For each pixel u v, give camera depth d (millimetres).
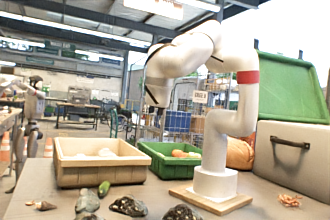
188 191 877
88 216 575
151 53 674
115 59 13934
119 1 8383
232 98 7972
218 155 850
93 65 13522
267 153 1216
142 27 9905
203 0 4929
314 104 1610
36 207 679
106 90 13753
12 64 11662
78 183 849
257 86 780
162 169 1028
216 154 850
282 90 1526
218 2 6104
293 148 1096
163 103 687
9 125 3037
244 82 757
